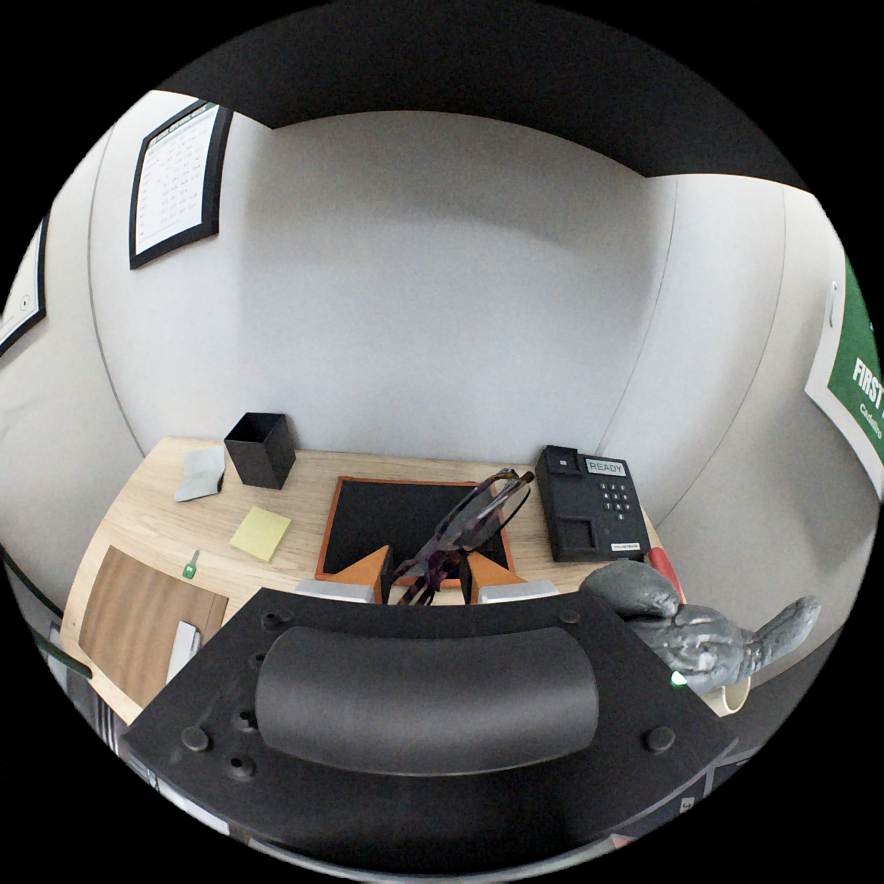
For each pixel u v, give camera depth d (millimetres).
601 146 168
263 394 429
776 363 292
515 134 194
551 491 415
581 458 464
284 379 414
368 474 468
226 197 215
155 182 131
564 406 454
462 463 514
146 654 133
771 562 259
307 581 88
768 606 214
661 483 600
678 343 363
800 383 217
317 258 303
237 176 198
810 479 183
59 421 186
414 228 287
